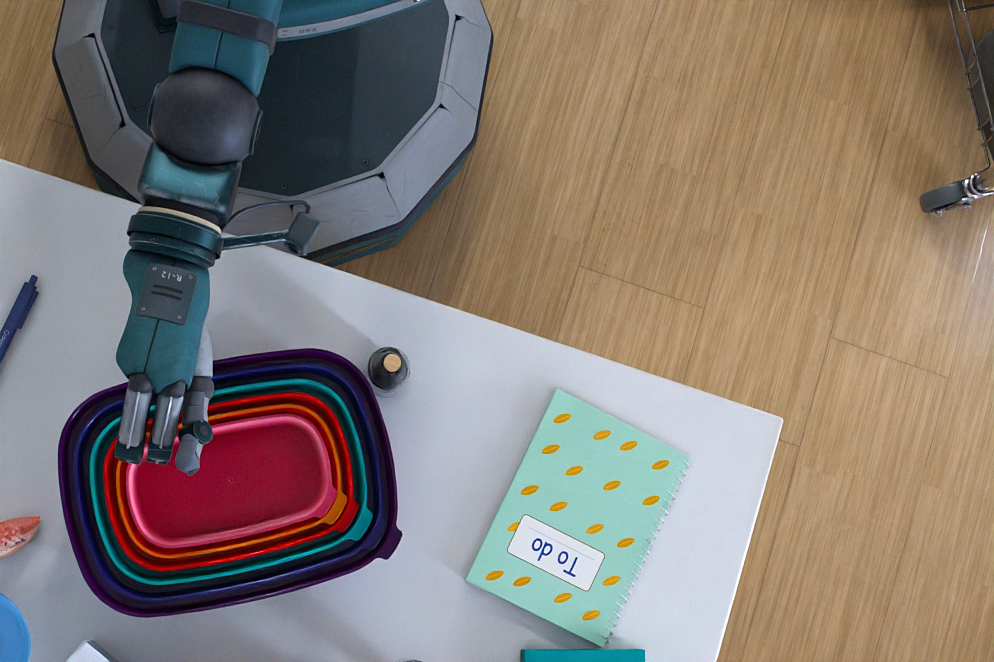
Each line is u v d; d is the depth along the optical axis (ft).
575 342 7.652
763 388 7.791
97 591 4.591
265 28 3.619
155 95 3.650
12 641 4.761
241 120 3.641
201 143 3.618
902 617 7.819
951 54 8.100
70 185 4.927
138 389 3.513
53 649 4.811
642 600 5.127
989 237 8.054
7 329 4.818
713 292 7.787
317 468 4.719
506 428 5.097
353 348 5.035
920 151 8.028
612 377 5.168
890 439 7.880
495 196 7.643
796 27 7.969
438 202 7.594
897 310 7.940
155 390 3.531
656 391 5.189
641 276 7.732
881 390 7.892
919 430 7.909
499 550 5.026
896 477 7.870
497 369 5.107
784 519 7.757
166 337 3.545
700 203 7.811
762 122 7.898
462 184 7.620
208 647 4.889
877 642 7.787
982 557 7.913
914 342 7.941
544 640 5.064
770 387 7.797
